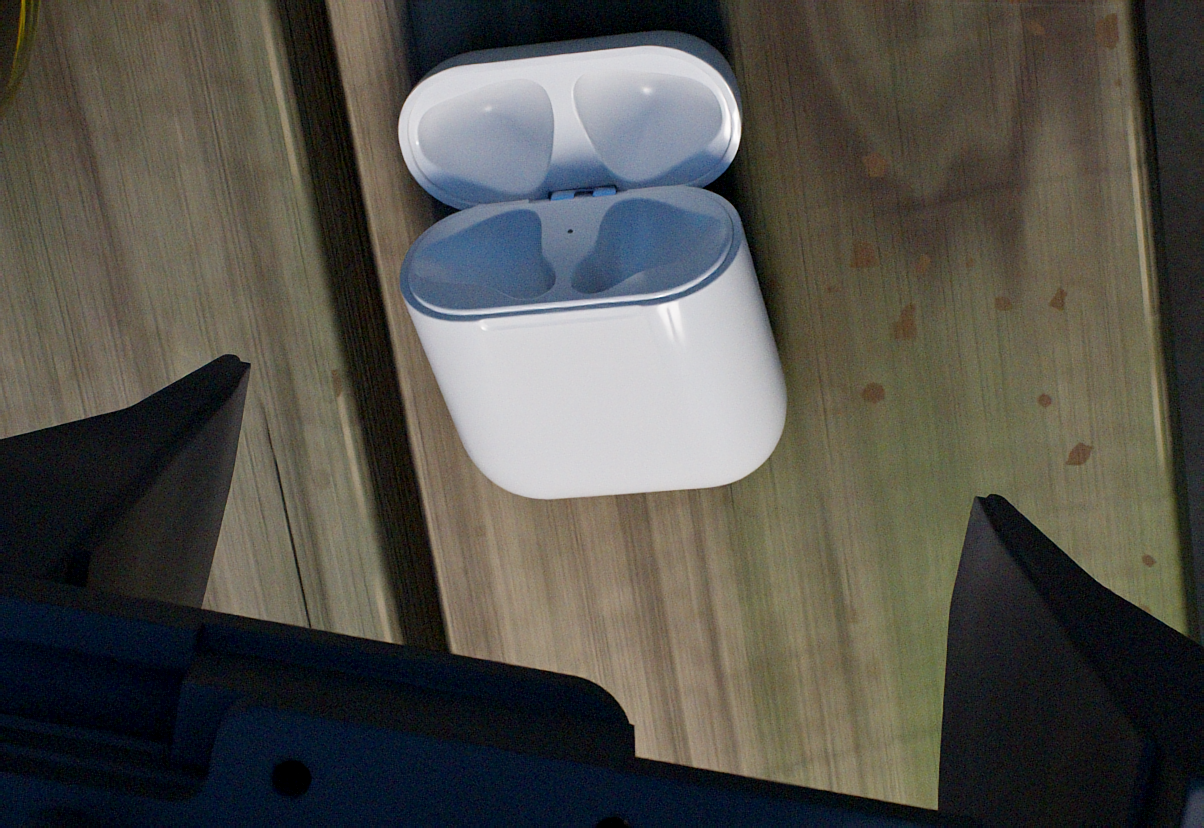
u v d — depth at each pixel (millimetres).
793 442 402
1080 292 386
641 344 367
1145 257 383
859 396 397
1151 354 388
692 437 379
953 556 404
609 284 375
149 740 191
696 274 363
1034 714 239
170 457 235
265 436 417
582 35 385
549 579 417
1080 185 380
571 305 365
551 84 374
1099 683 223
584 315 365
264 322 410
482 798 182
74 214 409
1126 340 387
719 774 184
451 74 374
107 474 224
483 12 387
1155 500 395
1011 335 390
